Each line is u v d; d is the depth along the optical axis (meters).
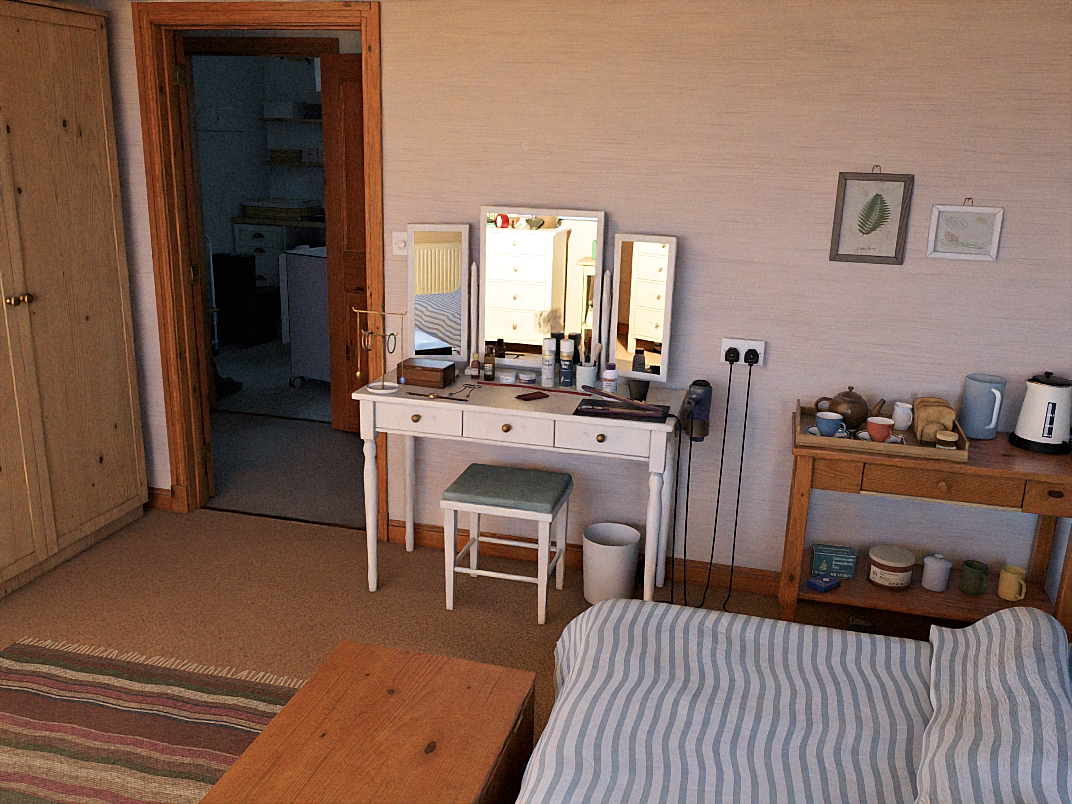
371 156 3.466
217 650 3.042
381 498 3.829
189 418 4.031
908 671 1.943
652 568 3.148
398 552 3.782
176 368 3.922
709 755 1.659
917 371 3.193
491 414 3.155
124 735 2.603
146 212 3.778
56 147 3.342
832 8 2.970
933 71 2.945
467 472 3.400
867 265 3.145
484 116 3.336
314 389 6.074
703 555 3.563
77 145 3.440
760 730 1.729
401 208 3.503
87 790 2.385
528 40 3.229
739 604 3.445
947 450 2.843
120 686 2.826
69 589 3.406
